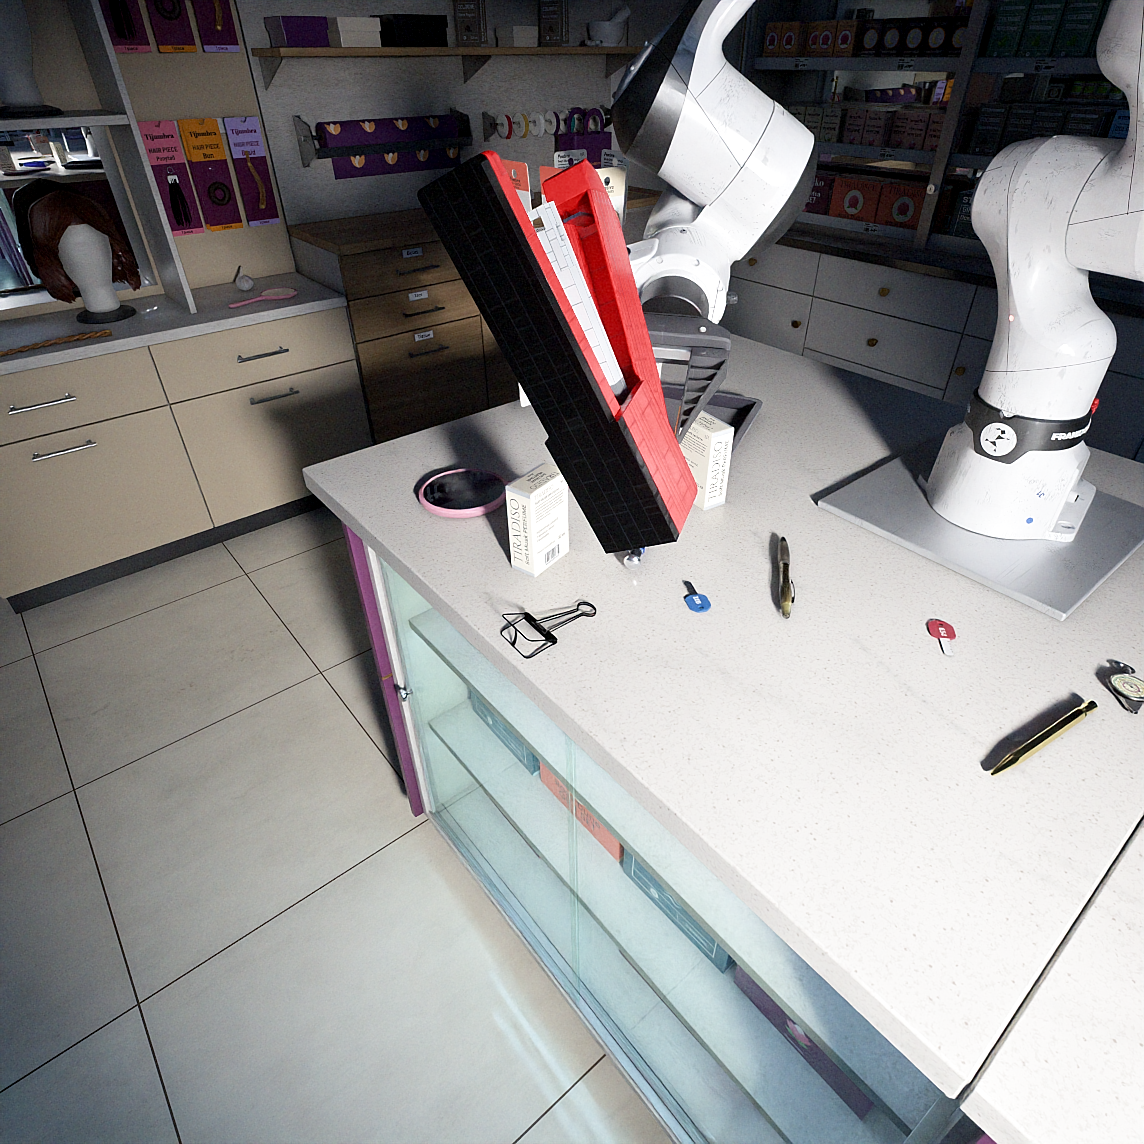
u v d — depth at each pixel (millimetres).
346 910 1421
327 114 2407
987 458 797
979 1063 405
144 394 2072
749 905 506
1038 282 710
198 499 2307
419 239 2377
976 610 729
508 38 2536
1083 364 711
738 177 585
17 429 1915
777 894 485
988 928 466
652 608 735
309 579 2315
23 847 1538
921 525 841
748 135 569
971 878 494
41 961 1344
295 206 2470
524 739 986
